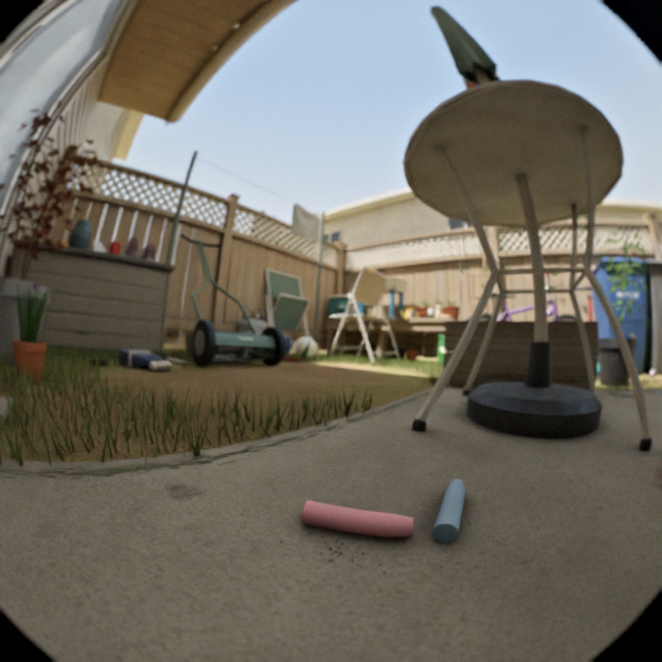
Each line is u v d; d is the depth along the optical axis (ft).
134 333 4.366
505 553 0.437
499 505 0.692
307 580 0.442
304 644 0.242
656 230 3.259
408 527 0.596
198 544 0.510
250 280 8.904
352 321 10.247
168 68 3.849
